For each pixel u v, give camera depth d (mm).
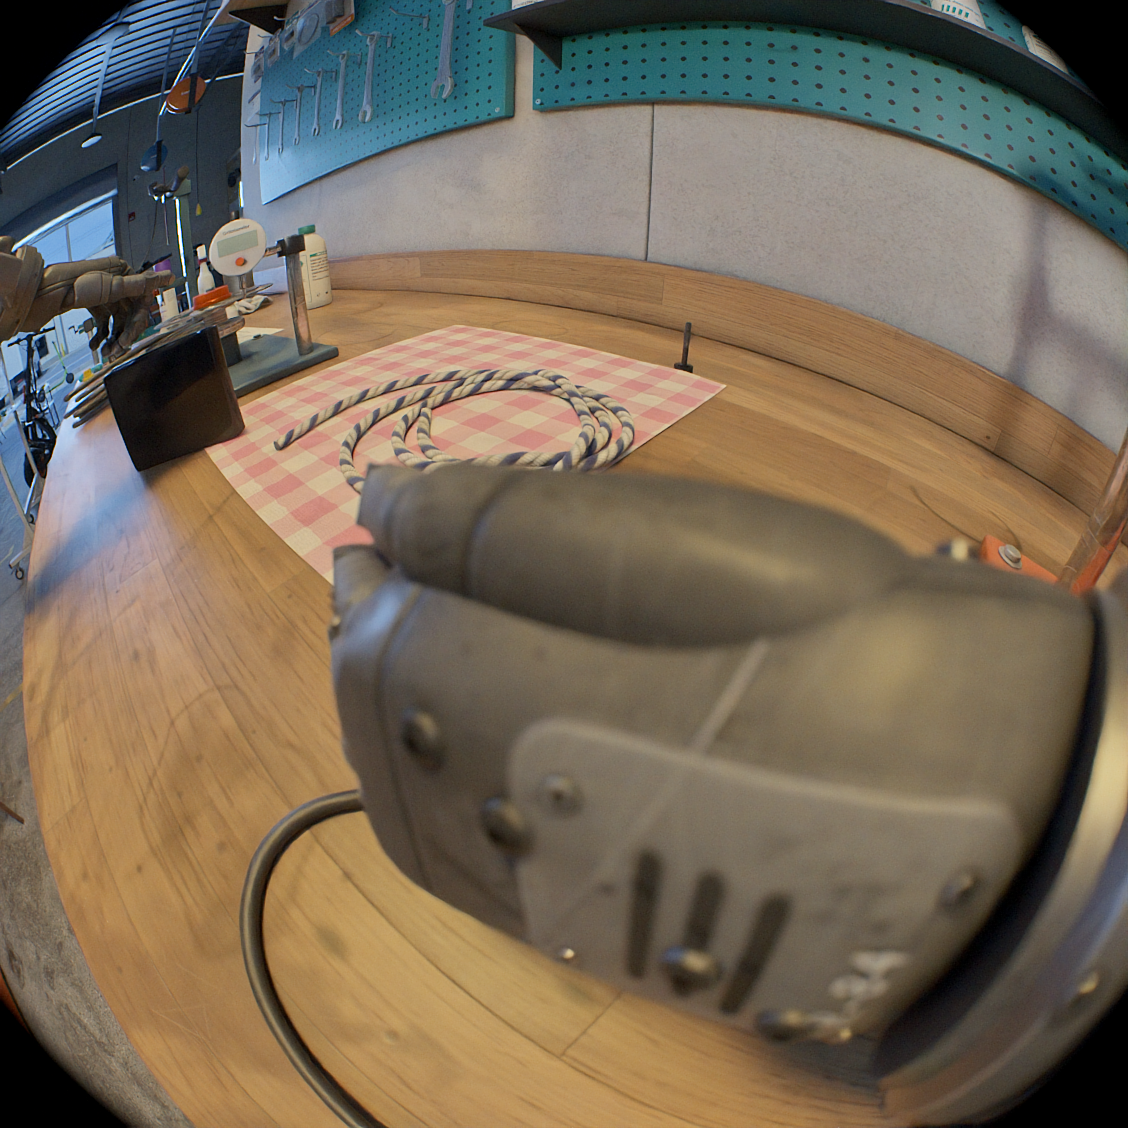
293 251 362
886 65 176
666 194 447
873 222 325
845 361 420
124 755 121
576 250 566
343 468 257
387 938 96
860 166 293
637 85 349
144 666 155
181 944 77
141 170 3193
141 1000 53
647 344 474
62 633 160
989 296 282
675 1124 53
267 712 147
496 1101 61
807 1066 61
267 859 104
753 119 326
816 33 192
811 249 388
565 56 357
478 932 100
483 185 580
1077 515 278
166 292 965
